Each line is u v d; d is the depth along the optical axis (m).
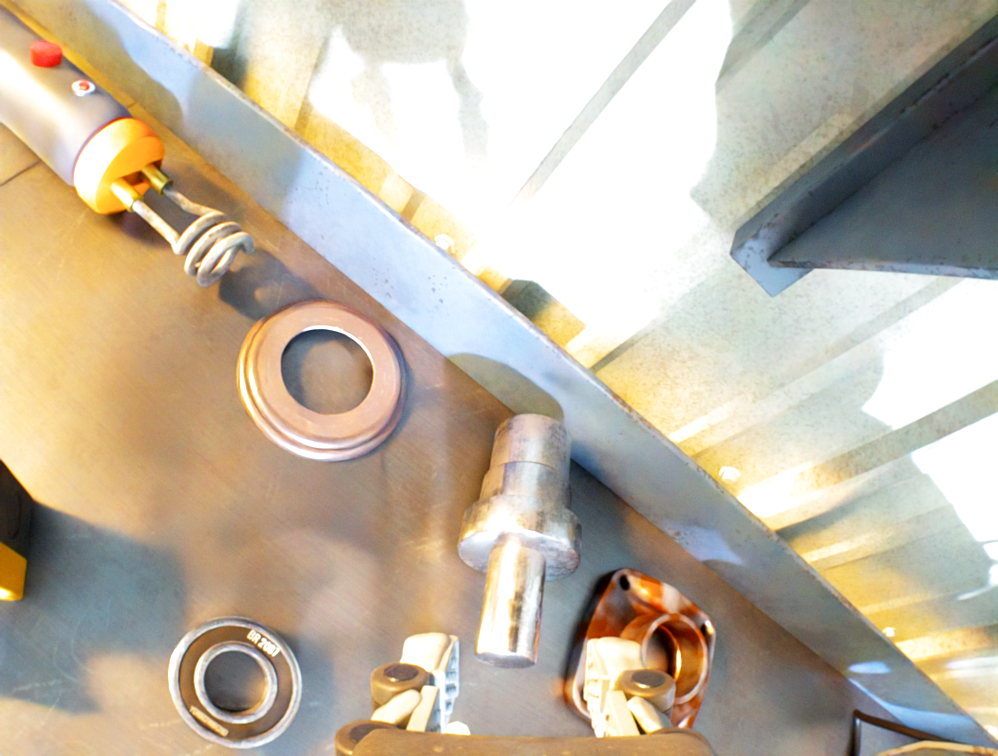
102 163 0.261
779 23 0.199
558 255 0.342
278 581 0.272
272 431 0.298
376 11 0.279
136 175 0.292
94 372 0.267
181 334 0.299
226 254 0.312
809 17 0.191
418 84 0.303
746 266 0.243
